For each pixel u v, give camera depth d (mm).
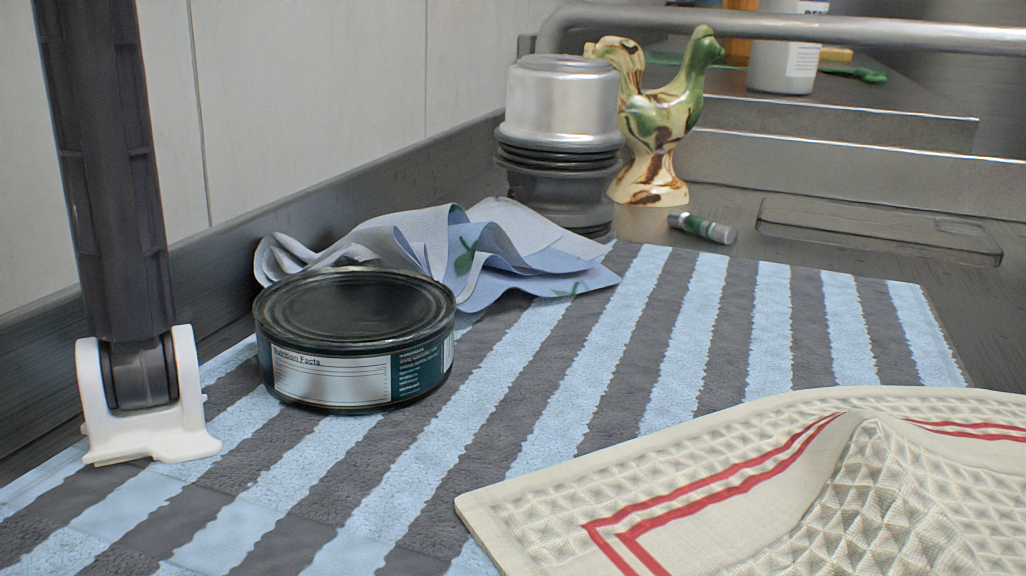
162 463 256
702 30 573
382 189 500
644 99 576
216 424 280
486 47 785
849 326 395
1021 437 293
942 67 1833
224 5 407
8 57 297
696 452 272
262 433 276
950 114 759
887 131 770
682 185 608
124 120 218
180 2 377
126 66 215
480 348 350
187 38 386
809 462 257
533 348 353
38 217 322
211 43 403
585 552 220
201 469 254
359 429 281
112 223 224
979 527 239
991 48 614
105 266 228
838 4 1977
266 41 446
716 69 1141
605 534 228
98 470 250
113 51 209
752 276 461
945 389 327
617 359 346
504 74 852
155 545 219
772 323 394
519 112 476
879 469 224
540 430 287
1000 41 609
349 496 244
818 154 634
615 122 488
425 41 647
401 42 606
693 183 675
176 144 391
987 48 615
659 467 262
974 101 1828
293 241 375
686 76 582
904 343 378
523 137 473
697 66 579
